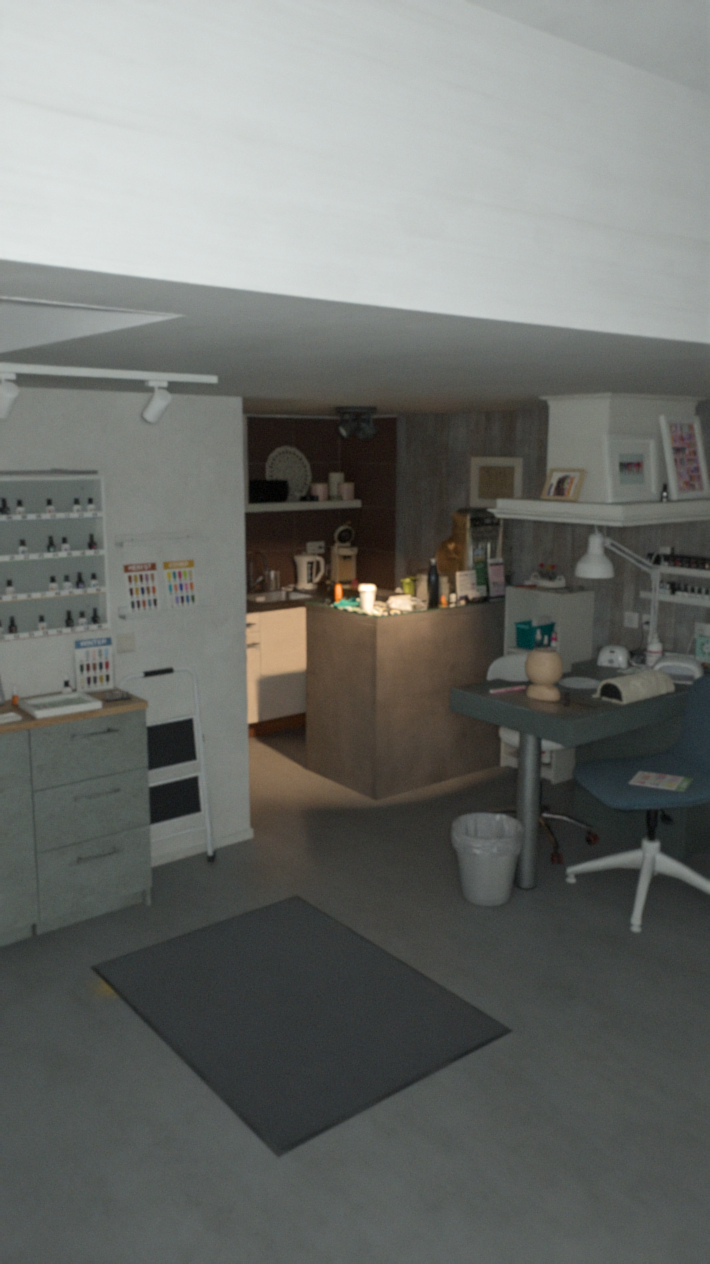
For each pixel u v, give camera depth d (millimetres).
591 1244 2309
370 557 6871
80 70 1176
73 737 3585
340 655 5230
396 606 5126
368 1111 2748
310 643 5438
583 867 4139
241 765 4550
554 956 3576
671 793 3753
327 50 1380
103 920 3837
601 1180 2504
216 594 4331
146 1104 2777
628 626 5212
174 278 1286
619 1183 2495
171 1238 2320
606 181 1779
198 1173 2520
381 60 1439
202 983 3379
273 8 1320
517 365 2588
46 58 1150
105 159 1208
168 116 1250
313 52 1367
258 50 1315
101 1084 2864
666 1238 2330
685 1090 2850
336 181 1420
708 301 2025
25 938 3696
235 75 1299
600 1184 2490
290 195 1376
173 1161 2561
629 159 1808
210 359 2437
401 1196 2445
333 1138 2643
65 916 3785
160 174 1254
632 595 5180
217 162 1301
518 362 2497
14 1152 2598
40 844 3613
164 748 4208
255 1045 3034
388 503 6653
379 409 5587
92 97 1188
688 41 1673
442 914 3888
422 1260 2260
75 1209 2408
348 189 1435
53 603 3866
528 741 3987
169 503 4123
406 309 1542
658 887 4140
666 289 1933
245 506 6179
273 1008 3230
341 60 1397
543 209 1690
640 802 3700
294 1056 2980
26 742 3521
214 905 3959
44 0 1140
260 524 6682
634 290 1873
